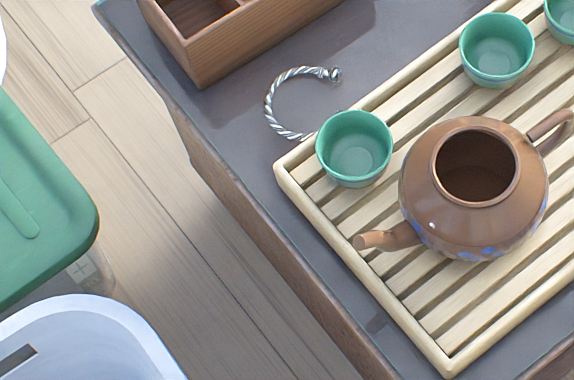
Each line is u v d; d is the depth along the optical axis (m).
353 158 1.019
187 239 1.514
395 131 1.035
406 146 1.029
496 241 0.927
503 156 1.003
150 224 1.522
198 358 1.456
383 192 1.013
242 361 1.453
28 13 1.640
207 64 1.056
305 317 1.473
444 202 0.919
